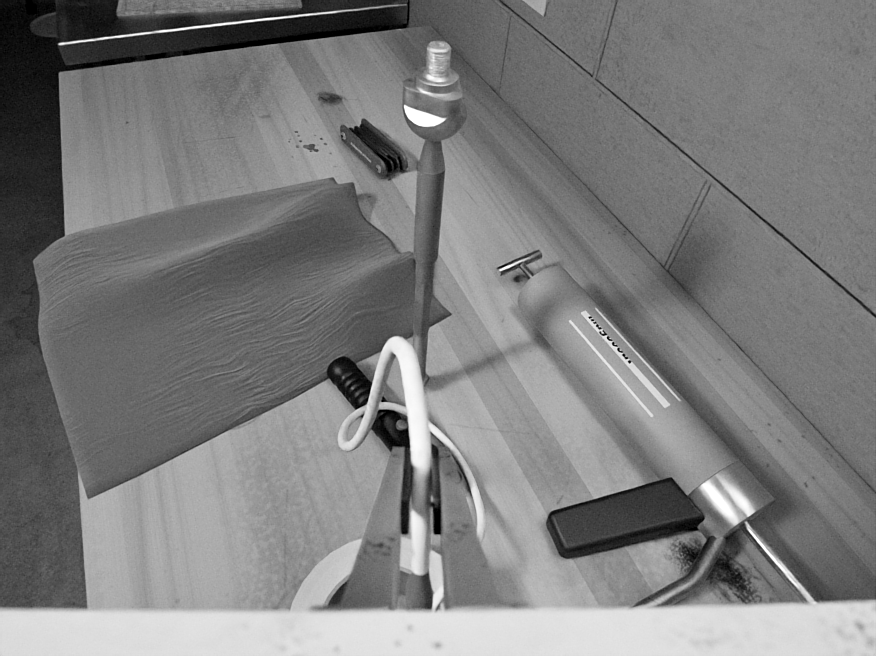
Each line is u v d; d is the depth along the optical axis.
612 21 0.612
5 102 2.391
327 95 0.830
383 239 0.632
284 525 0.426
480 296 0.592
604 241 0.662
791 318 0.512
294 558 0.411
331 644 0.068
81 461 0.445
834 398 0.494
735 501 0.404
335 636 0.069
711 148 0.541
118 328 0.529
